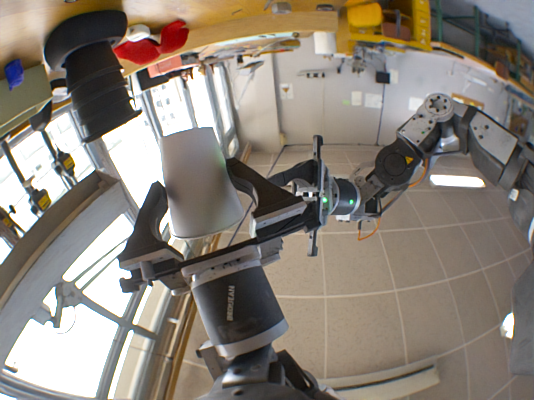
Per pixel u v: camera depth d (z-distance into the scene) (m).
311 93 2.425
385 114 2.386
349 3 0.968
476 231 1.248
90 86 0.124
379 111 2.381
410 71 1.846
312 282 1.367
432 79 1.791
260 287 0.114
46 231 0.161
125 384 0.698
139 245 0.125
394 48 1.493
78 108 0.133
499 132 0.109
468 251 1.135
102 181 0.227
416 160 0.220
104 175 0.212
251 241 0.145
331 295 1.252
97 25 0.089
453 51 0.902
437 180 1.885
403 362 0.714
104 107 0.144
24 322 0.069
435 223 1.510
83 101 0.126
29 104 0.096
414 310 0.972
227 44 0.676
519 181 0.089
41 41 0.058
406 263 1.291
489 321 0.560
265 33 0.312
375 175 0.265
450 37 1.215
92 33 0.090
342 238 1.636
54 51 0.074
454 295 0.910
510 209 0.101
